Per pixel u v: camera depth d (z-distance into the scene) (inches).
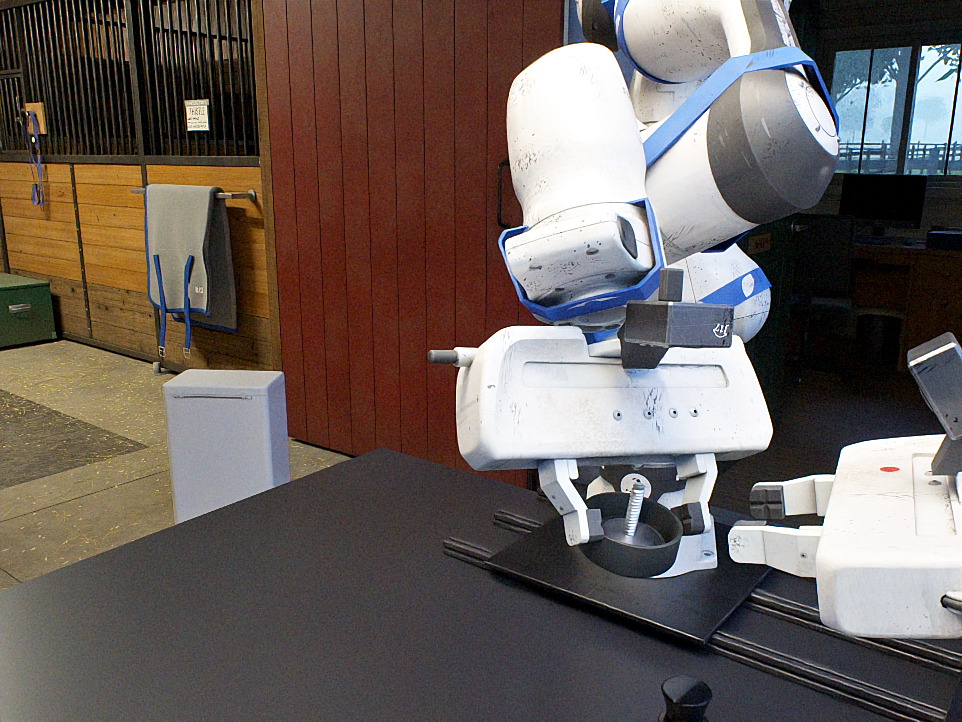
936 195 218.50
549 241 17.85
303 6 129.75
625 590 38.99
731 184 20.84
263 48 139.71
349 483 54.23
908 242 201.65
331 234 135.81
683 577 40.22
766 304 37.10
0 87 229.82
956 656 34.38
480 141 115.17
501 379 18.01
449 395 127.50
